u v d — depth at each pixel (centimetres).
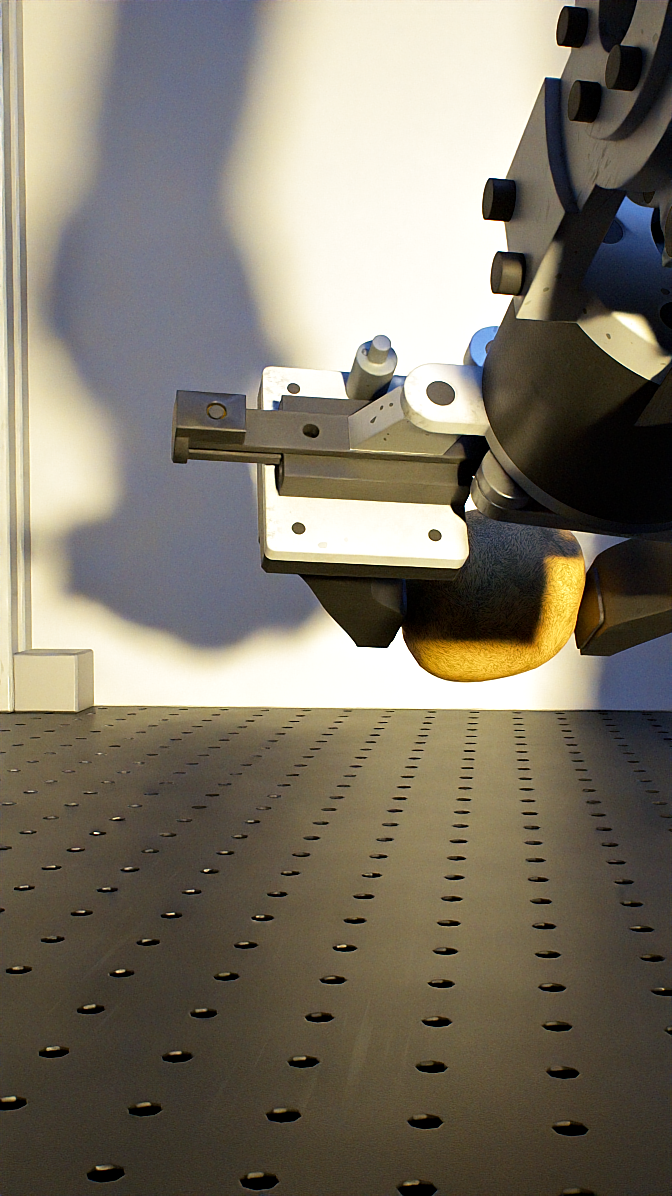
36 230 86.0
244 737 72.6
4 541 82.9
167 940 35.7
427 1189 22.3
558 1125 24.6
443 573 29.6
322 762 64.3
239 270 84.6
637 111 18.7
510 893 40.4
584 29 20.5
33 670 83.3
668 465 25.1
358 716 81.1
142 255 85.3
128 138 85.1
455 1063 27.3
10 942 35.6
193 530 85.7
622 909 38.6
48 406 86.4
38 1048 28.2
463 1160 23.0
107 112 85.2
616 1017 29.9
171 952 34.7
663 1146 23.6
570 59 21.9
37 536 86.8
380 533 29.0
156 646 86.2
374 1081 26.4
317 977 32.7
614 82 18.4
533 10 82.0
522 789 57.5
